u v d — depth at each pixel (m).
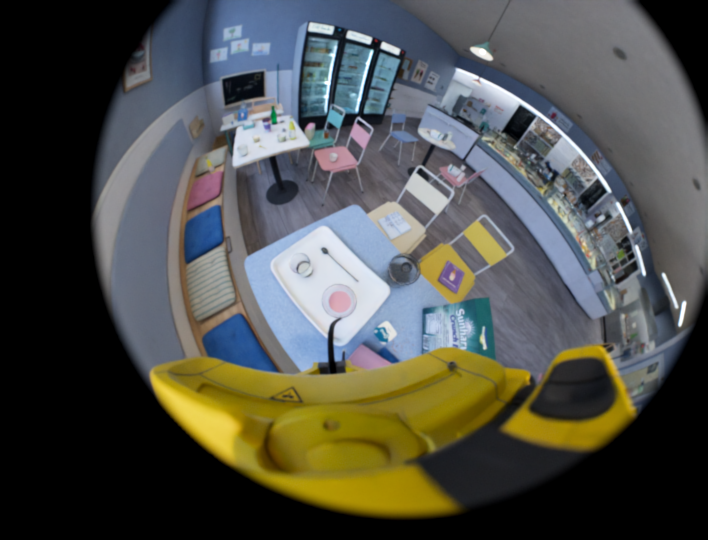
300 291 0.396
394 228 1.054
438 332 0.363
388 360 0.342
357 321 0.406
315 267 0.472
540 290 1.727
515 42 1.269
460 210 2.285
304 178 1.621
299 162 1.760
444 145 1.857
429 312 0.454
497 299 1.421
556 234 2.213
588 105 1.184
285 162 1.665
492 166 3.178
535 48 1.061
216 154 0.752
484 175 3.412
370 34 1.832
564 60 0.792
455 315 0.332
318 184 1.645
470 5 0.850
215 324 0.234
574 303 1.772
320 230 0.563
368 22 1.553
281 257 0.429
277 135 0.809
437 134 1.822
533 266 2.060
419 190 1.108
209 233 0.451
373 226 0.688
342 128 2.812
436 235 1.774
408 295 0.530
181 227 0.325
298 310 0.355
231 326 0.277
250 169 1.357
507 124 4.253
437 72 3.902
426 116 3.898
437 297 0.559
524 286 1.682
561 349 0.970
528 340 1.088
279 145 0.812
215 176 0.651
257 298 0.309
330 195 1.609
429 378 0.052
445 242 1.749
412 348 0.393
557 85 1.595
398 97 3.901
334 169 1.266
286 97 1.889
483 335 0.236
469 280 0.974
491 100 4.105
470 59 3.534
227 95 0.951
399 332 0.424
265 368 0.244
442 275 0.925
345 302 0.400
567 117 2.443
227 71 0.680
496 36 1.427
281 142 0.839
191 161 0.529
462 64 3.819
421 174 2.479
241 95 1.167
